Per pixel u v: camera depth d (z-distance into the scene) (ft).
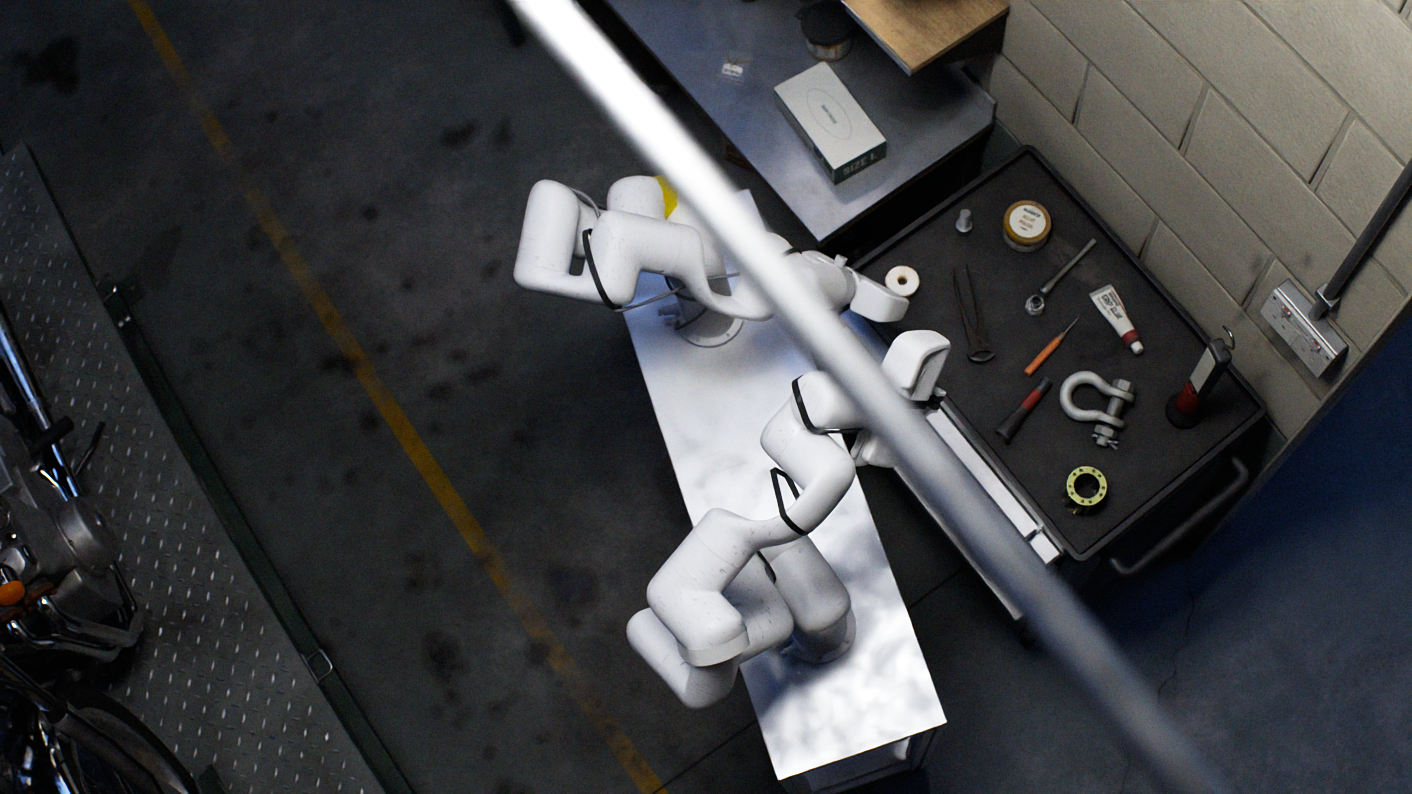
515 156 12.827
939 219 8.657
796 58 9.475
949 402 8.224
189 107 13.420
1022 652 10.947
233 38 13.646
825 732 7.911
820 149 8.982
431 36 13.375
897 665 7.997
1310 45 5.703
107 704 8.411
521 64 13.156
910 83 9.332
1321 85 5.826
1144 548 10.249
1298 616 10.799
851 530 8.282
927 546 11.301
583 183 12.664
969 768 10.690
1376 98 5.512
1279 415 8.183
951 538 9.915
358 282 12.561
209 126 13.312
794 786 8.806
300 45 13.515
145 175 13.209
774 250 1.870
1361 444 11.204
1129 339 8.193
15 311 10.527
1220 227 7.461
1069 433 8.138
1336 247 6.523
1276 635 10.770
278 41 13.564
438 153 12.921
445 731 11.161
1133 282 8.406
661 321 8.826
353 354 12.331
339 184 12.922
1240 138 6.707
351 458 12.010
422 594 11.556
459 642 11.395
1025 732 10.738
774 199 11.334
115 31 13.881
